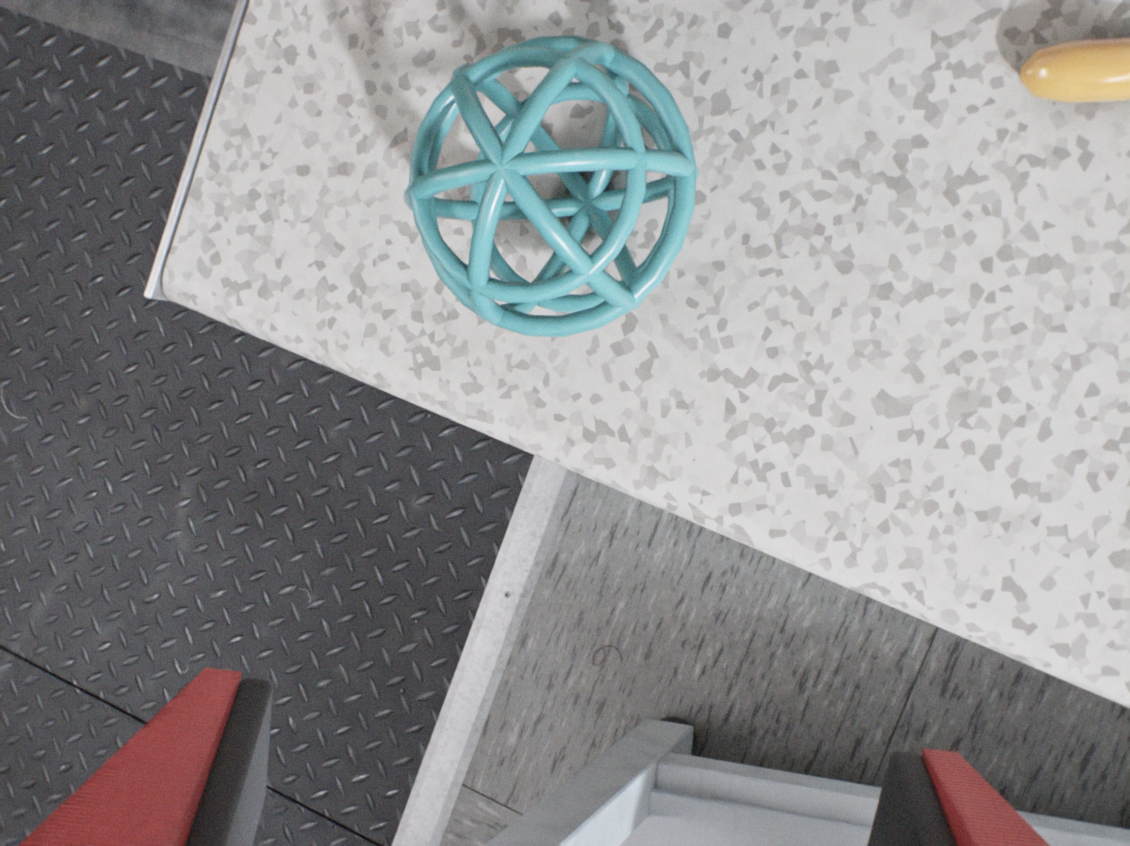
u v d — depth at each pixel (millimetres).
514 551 1233
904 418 247
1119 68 226
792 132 251
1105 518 238
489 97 248
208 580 1328
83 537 1367
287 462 1299
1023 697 1115
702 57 255
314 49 278
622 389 262
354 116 276
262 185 282
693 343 258
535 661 1234
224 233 285
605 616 1214
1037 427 241
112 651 1362
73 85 1351
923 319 245
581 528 1217
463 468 1248
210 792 83
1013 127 240
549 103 220
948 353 244
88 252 1353
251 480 1310
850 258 249
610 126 252
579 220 259
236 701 91
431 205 246
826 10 248
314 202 279
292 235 281
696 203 257
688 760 1074
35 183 1368
